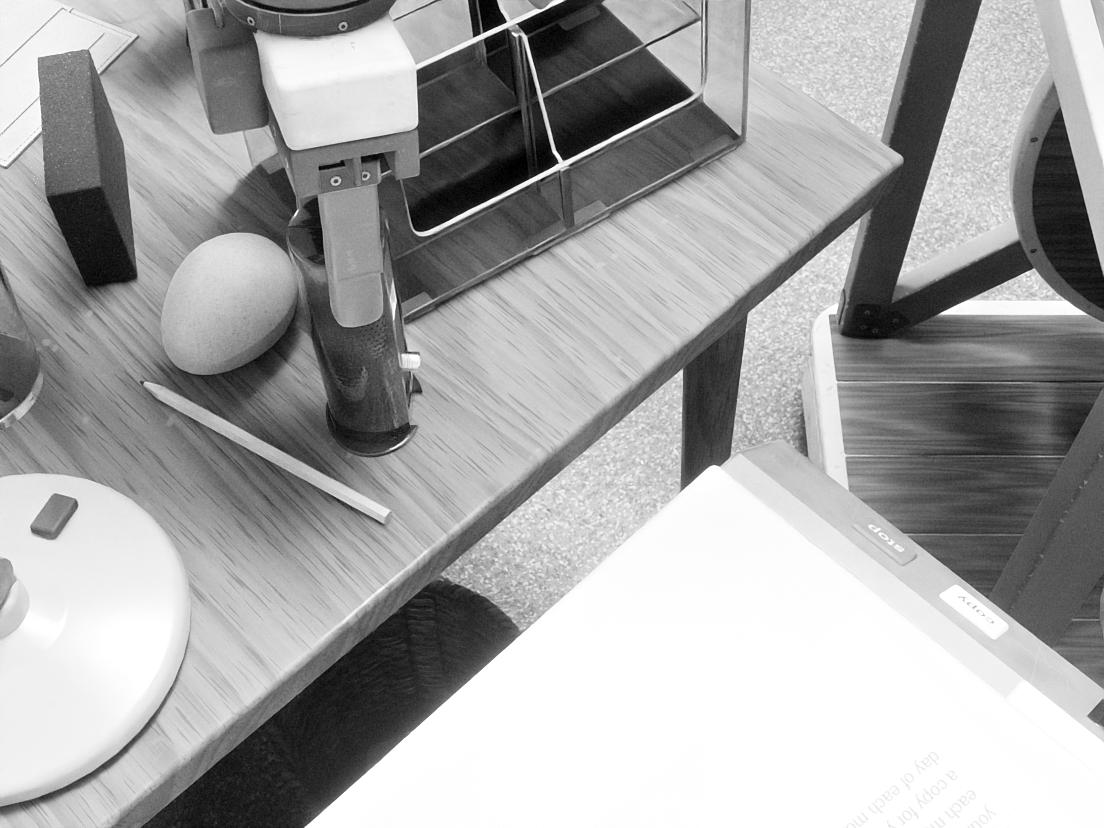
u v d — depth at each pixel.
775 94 0.819
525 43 0.693
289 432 0.697
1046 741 0.571
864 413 1.406
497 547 1.502
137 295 0.744
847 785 0.561
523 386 0.710
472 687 0.585
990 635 0.615
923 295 1.403
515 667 0.590
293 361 0.720
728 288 0.743
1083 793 0.559
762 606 0.604
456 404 0.705
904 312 1.426
